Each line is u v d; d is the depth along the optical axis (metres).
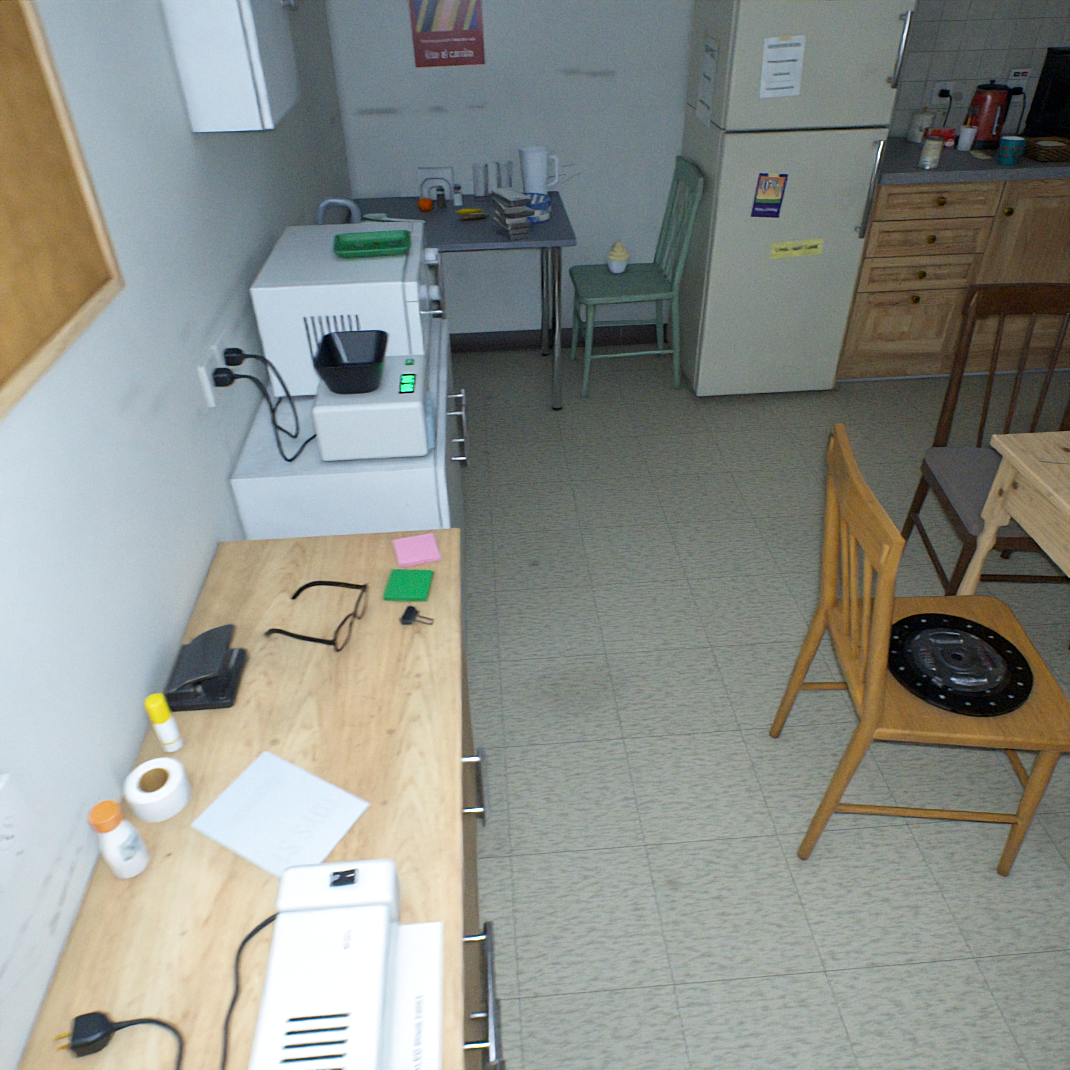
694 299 3.465
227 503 1.631
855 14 2.722
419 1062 0.806
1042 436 1.842
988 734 1.535
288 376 1.877
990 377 2.283
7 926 0.846
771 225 3.114
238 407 1.742
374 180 3.539
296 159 2.469
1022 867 1.801
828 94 2.860
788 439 3.303
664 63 3.359
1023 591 2.536
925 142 3.100
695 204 3.204
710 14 3.006
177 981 0.908
